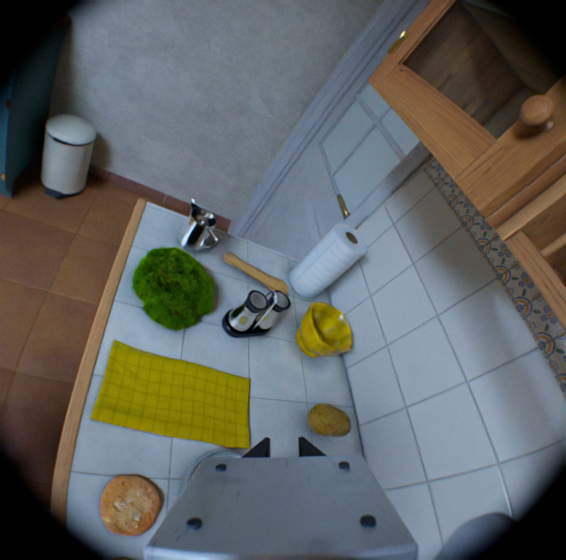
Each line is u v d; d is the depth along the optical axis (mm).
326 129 1565
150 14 1231
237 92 1572
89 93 1462
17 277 1234
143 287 574
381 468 623
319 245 814
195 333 619
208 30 1325
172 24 1282
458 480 483
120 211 1810
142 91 1502
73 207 1624
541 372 432
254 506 115
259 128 1741
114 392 463
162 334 576
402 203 819
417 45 482
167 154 1802
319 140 1596
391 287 765
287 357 720
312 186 1505
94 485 373
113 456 410
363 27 1371
